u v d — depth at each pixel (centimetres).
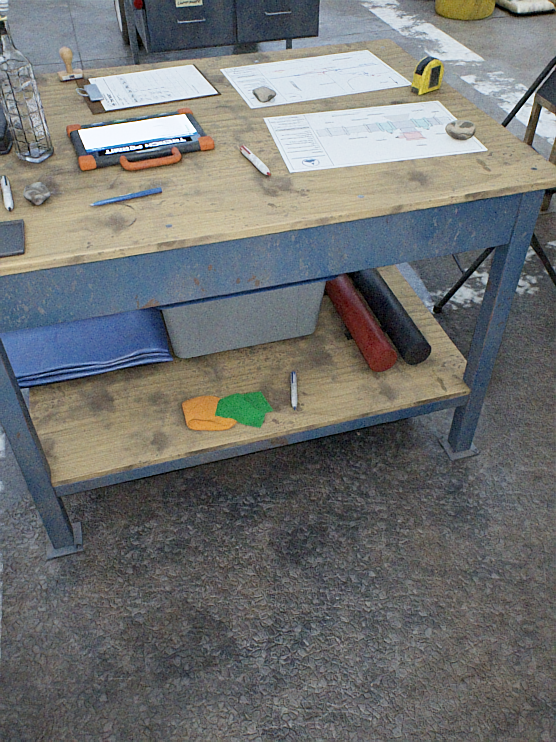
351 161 139.6
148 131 147.1
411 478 186.2
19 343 181.7
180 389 176.2
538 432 198.4
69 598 160.9
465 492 182.6
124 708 142.5
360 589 161.8
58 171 137.4
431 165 138.0
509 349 225.9
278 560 167.7
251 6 338.1
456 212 135.4
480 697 143.6
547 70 228.9
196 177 135.2
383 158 140.4
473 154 141.5
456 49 447.9
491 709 141.8
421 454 192.6
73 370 176.4
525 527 174.4
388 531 173.7
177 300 130.4
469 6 487.6
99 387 177.1
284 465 190.0
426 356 181.5
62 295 122.6
